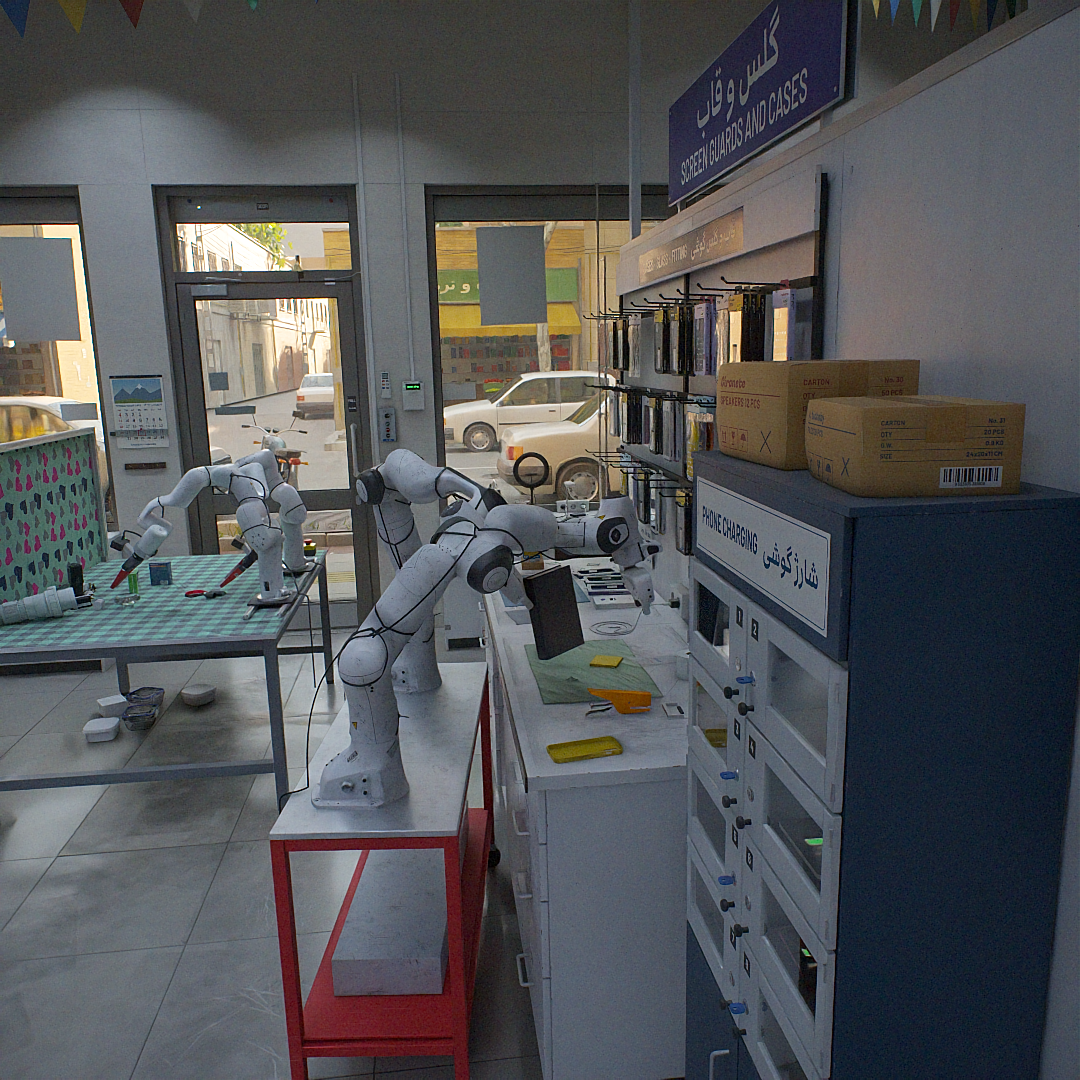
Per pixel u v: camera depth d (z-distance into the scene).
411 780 2.186
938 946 1.177
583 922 1.959
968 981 1.193
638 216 3.587
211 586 4.134
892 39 5.582
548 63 5.372
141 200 5.252
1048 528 1.079
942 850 1.149
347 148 5.331
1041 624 1.103
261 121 5.247
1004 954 1.191
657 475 3.018
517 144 5.439
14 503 3.800
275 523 3.964
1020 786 1.144
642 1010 2.020
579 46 5.374
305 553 4.722
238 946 2.754
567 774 1.882
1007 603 1.092
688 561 2.888
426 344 5.603
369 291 5.487
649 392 2.933
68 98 5.106
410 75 5.295
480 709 2.684
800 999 1.278
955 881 1.160
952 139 1.349
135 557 3.699
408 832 1.954
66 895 3.044
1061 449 1.147
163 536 3.675
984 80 1.267
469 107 5.367
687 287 2.701
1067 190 1.114
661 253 2.909
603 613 3.042
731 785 1.523
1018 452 1.093
